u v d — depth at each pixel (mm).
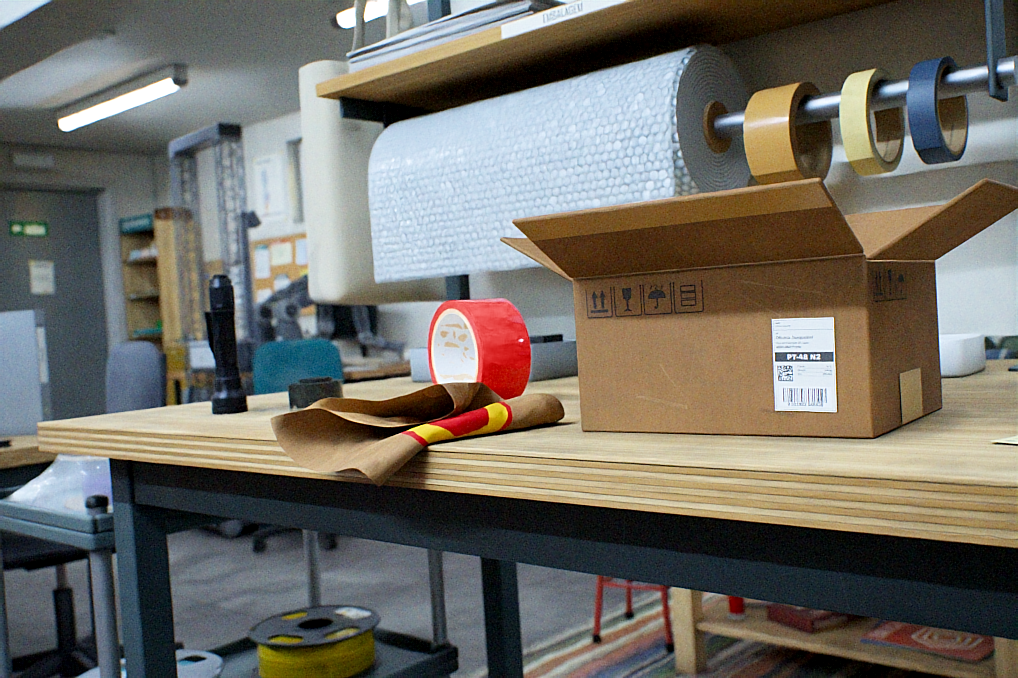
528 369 881
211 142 4883
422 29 1193
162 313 6734
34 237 6774
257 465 803
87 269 7045
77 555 2599
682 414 642
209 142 4880
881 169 929
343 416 697
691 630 2610
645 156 1009
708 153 1041
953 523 449
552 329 1373
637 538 631
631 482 564
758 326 607
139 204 7236
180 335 6827
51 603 3767
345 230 1393
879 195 1067
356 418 706
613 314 668
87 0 3244
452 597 3502
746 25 1096
